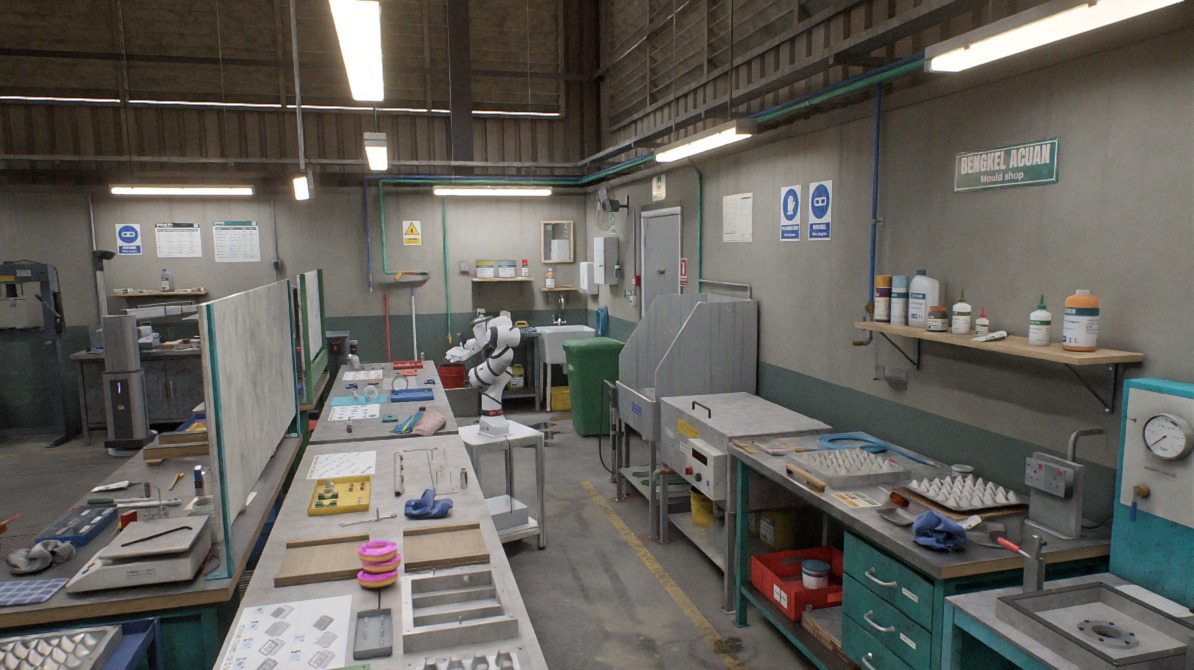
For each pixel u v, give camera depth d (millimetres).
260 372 2734
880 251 3424
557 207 8423
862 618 2557
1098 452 2401
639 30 7222
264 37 7677
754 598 3349
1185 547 2013
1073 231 2452
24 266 6859
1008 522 2427
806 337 4074
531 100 8503
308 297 4774
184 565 2045
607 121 8407
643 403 4592
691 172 5510
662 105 6656
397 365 5822
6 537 4727
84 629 1890
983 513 2499
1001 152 2721
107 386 6421
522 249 8383
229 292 7681
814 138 3908
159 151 7600
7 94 7253
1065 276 2489
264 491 2838
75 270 7311
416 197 8028
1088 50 2365
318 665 1645
